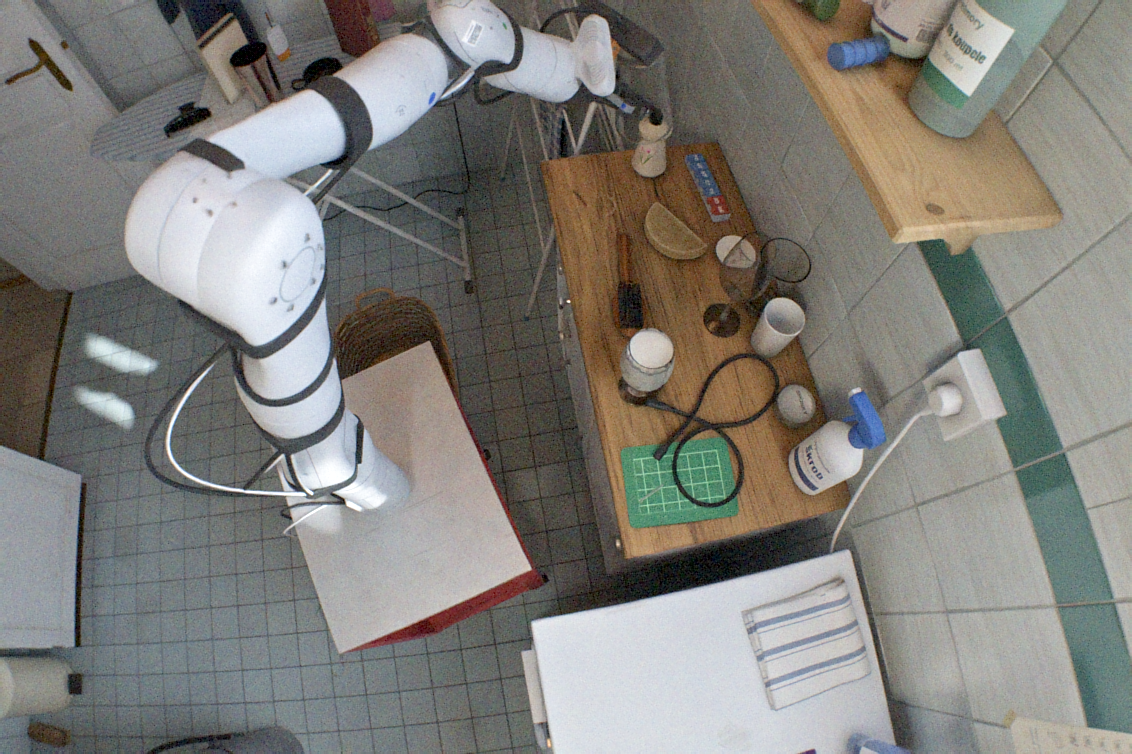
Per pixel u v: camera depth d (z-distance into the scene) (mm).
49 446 1844
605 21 560
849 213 761
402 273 2064
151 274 291
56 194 1610
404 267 2076
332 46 1307
